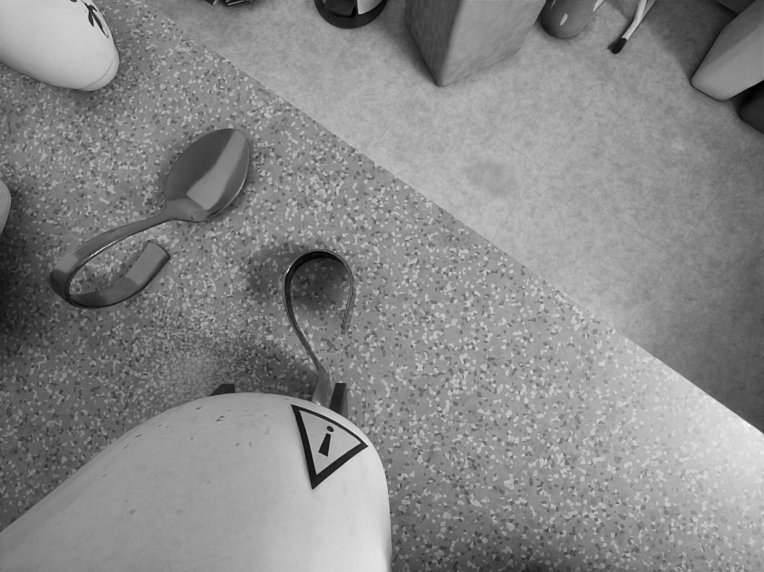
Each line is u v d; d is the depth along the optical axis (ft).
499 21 2.979
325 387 0.462
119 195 0.581
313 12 3.800
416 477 0.524
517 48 3.535
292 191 0.571
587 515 0.511
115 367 0.555
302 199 0.569
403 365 0.539
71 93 0.600
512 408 0.528
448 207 3.554
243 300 0.557
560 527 0.511
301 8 3.809
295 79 3.737
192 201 0.565
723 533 0.502
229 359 0.550
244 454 0.166
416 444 0.528
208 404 0.214
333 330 0.548
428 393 0.534
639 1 3.424
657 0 3.673
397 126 3.650
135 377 0.552
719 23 3.627
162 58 0.600
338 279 0.555
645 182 3.506
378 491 0.195
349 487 0.175
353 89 3.704
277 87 3.736
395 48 3.728
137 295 0.564
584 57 3.645
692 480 0.510
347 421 0.236
